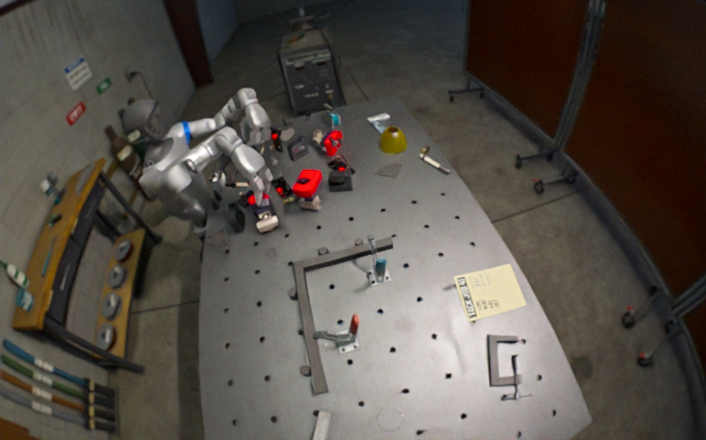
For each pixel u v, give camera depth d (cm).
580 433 83.5
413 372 55.1
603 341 113.0
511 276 66.4
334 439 46.8
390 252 76.3
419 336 60.4
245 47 584.4
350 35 515.6
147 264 187.9
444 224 80.2
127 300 142.3
